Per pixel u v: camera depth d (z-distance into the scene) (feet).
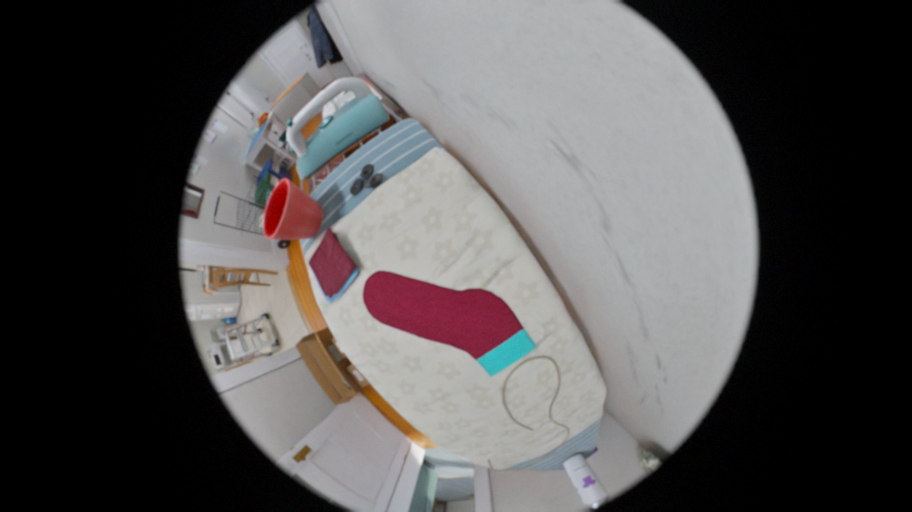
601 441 0.838
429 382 0.640
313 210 0.661
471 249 0.719
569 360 0.638
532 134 0.462
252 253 2.136
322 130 0.637
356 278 0.710
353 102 0.658
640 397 0.426
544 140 0.438
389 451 1.934
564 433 0.547
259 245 2.528
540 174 0.579
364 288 0.696
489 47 0.262
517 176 0.734
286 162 3.862
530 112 0.393
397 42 0.457
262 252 2.555
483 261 0.715
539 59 0.210
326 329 3.235
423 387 0.635
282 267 3.475
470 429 0.587
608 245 0.451
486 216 0.733
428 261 0.718
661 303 0.279
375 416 2.758
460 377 0.645
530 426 0.579
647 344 0.371
